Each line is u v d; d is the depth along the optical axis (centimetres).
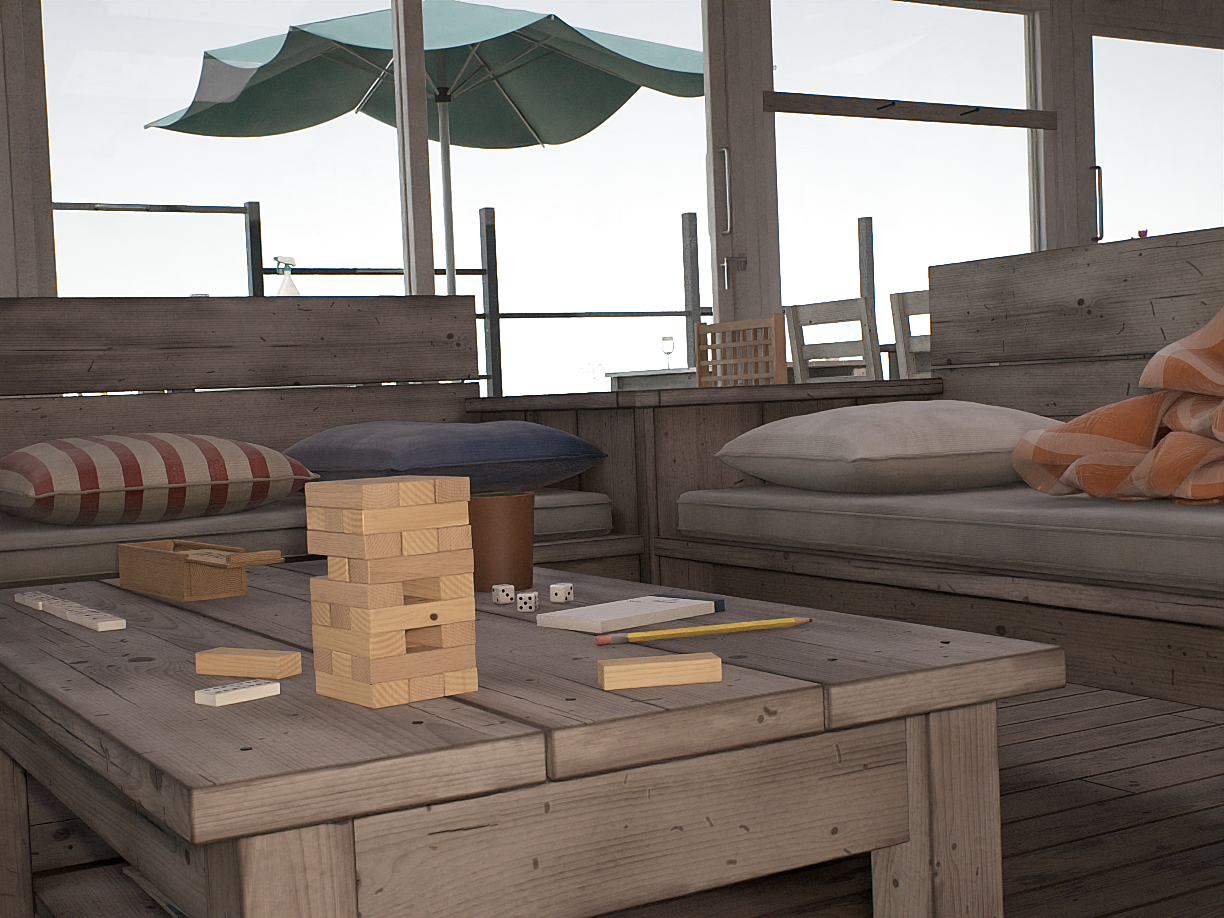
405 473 235.8
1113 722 286.1
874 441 214.4
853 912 189.0
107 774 92.1
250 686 100.8
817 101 566.2
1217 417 173.4
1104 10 635.5
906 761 108.3
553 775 88.2
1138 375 235.6
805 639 115.7
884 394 265.7
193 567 154.3
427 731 88.7
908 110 586.9
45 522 230.2
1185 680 173.6
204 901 95.5
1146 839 213.6
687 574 251.0
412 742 86.0
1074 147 630.2
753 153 553.7
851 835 105.9
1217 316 183.8
